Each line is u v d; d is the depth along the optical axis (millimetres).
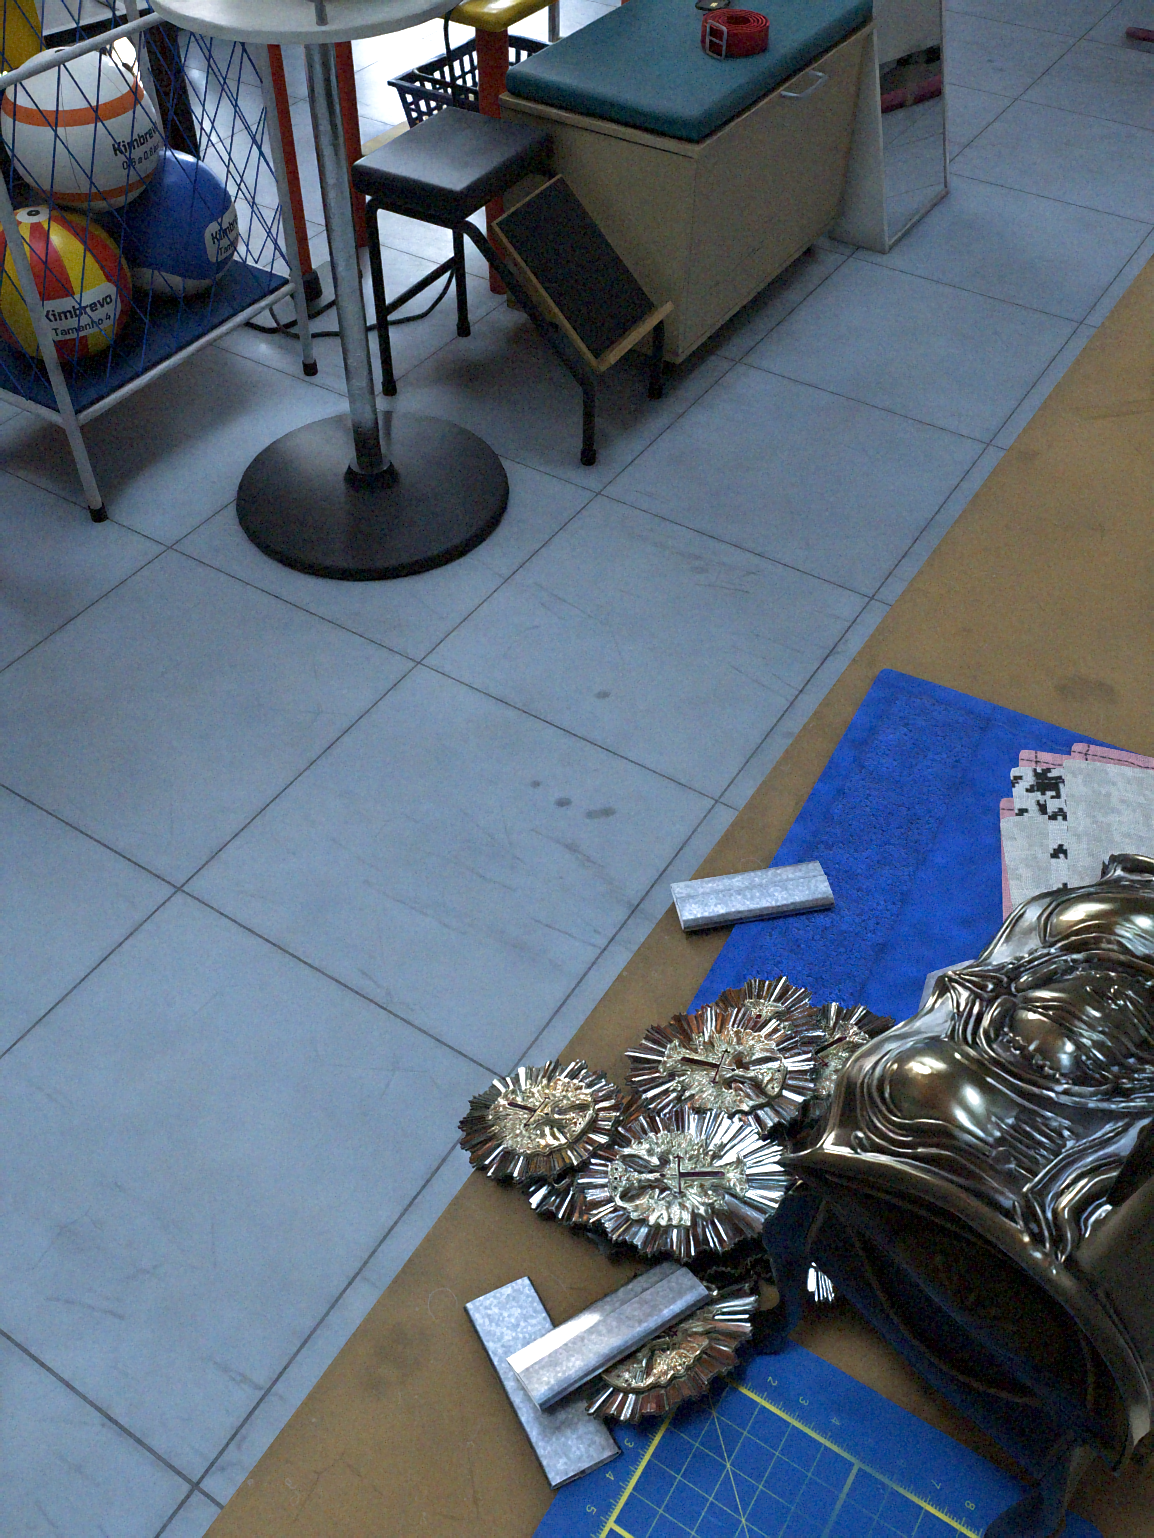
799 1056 435
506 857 1582
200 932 1506
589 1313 396
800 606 1890
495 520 1997
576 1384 376
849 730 570
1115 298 2482
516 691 1771
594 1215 406
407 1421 387
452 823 1616
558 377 2287
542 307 2302
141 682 1777
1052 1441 301
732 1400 389
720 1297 397
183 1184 1305
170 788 1651
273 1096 1370
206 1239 1268
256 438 2159
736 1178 407
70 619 1861
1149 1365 276
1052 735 568
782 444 2157
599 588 1913
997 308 2454
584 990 1458
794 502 2053
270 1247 1263
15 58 1887
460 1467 379
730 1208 402
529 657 1815
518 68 2060
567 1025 1428
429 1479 377
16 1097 1367
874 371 2307
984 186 2793
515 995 1453
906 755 560
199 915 1522
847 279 2524
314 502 1996
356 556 1921
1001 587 641
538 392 2256
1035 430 731
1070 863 507
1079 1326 276
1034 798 537
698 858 1583
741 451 2144
